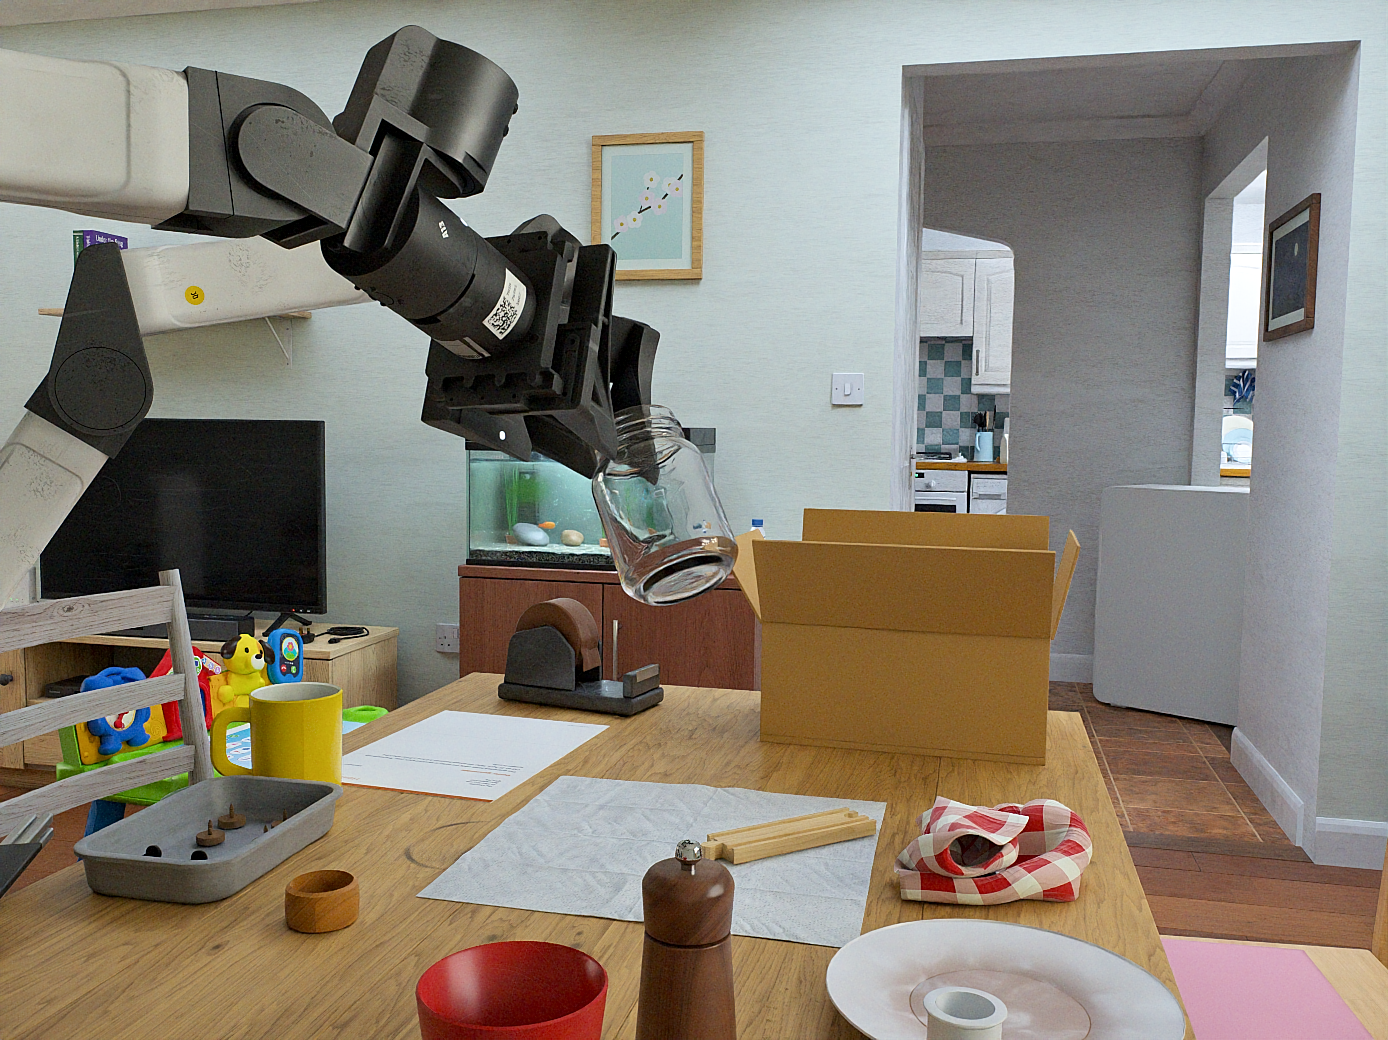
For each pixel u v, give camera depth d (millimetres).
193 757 1675
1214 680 4472
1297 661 3277
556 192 3402
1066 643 5245
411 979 738
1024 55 3080
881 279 3208
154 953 768
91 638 3378
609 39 3332
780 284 3273
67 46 3738
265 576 3491
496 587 3120
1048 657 1219
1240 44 2960
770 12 3222
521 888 883
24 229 3827
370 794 1103
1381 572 2977
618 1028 682
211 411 3719
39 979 731
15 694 3456
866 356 3233
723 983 604
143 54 3678
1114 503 4711
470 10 3420
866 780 1169
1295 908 2765
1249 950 1482
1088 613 5213
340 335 3595
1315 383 3194
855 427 3255
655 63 3307
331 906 801
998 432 7225
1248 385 6802
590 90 3356
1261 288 3850
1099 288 5099
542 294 635
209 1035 667
